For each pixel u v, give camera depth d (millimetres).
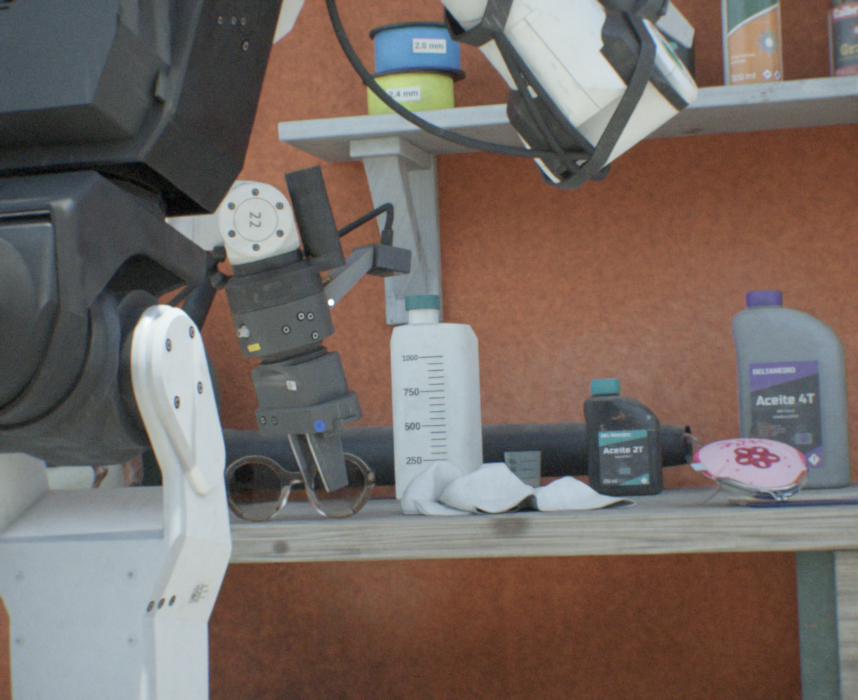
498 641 2321
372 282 2375
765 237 2260
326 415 1677
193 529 1311
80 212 1201
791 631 2237
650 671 2275
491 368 2335
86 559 1303
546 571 2310
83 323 1200
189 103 1281
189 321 1300
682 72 1443
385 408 2366
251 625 2398
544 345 2320
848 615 1582
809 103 2086
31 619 1311
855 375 2229
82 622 1299
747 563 2252
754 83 2117
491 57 1399
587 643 2295
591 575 2296
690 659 2264
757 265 2261
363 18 2390
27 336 1149
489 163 2344
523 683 2312
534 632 2311
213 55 1305
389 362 2366
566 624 2302
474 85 2352
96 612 1297
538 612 2311
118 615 1292
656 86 1407
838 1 2110
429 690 2340
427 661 2342
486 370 2336
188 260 1357
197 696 1365
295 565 2387
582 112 1402
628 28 1408
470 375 2065
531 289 2326
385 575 2358
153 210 1319
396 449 2075
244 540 1688
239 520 1783
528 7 1360
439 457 2050
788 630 2238
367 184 2381
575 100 1393
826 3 2252
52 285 1161
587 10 1384
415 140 2238
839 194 2241
